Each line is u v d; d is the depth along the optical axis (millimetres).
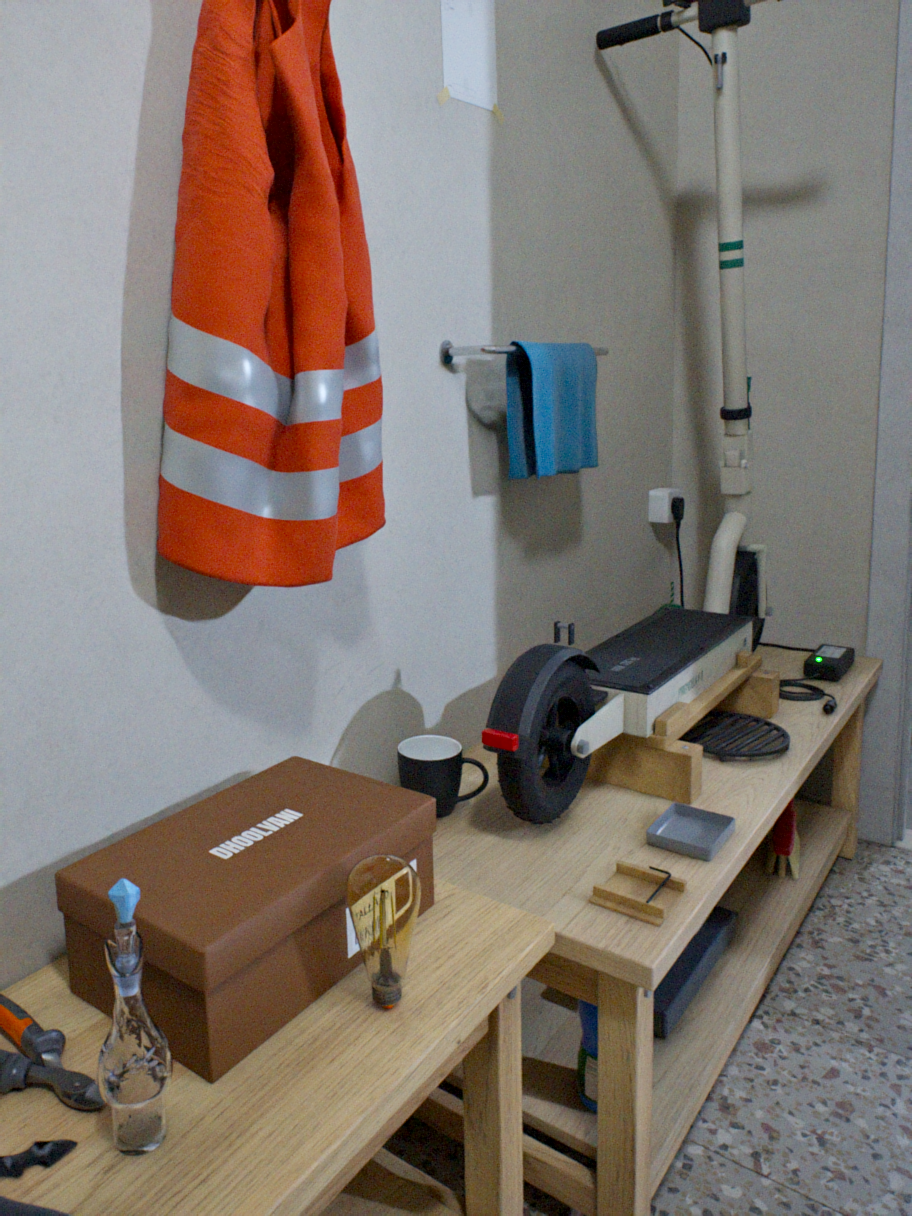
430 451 1327
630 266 1829
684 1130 1135
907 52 1689
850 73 1759
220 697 1035
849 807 1844
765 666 1808
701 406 2028
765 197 1884
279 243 952
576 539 1725
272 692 1102
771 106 1852
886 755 1888
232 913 739
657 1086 1145
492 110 1388
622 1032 958
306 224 886
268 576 932
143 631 944
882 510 1826
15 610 829
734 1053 1344
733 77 1498
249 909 744
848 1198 1101
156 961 729
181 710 991
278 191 957
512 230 1462
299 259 896
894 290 1757
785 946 1493
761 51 1849
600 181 1697
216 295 856
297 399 915
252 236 857
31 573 839
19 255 807
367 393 1026
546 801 1136
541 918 919
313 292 896
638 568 1974
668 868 1077
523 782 1092
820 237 1832
